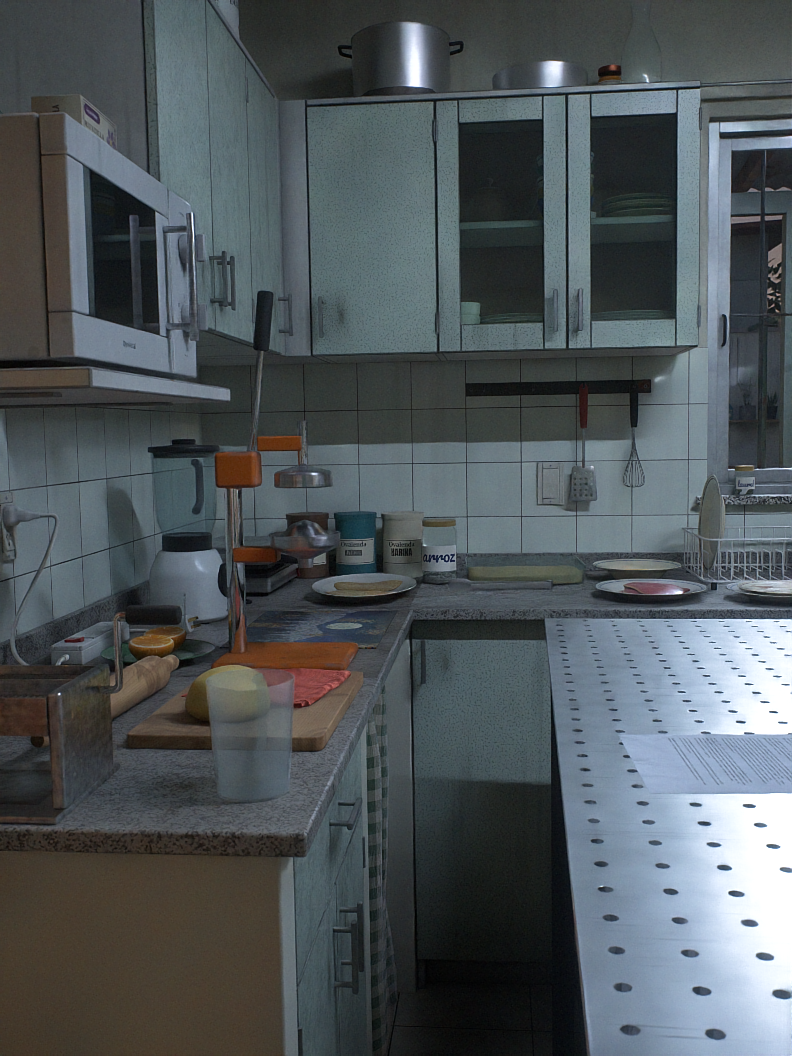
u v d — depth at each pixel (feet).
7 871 3.624
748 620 6.686
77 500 6.883
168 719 4.545
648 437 9.405
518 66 8.401
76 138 3.718
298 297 8.586
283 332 8.302
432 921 7.915
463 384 9.520
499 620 7.666
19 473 6.054
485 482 9.579
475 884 7.858
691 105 8.150
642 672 5.316
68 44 5.383
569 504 9.524
